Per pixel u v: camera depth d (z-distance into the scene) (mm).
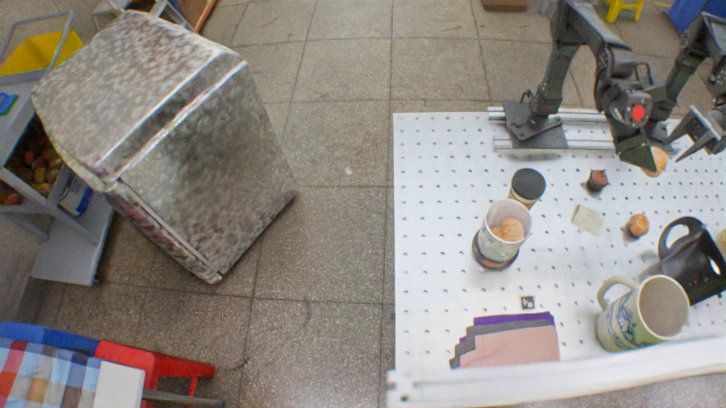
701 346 330
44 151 1553
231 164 1461
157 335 1682
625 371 330
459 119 1282
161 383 1565
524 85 2316
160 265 1865
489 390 338
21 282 1678
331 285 1772
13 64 1517
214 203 1486
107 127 1041
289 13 2848
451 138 1244
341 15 2779
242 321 1707
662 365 327
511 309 965
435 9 2755
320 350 1628
